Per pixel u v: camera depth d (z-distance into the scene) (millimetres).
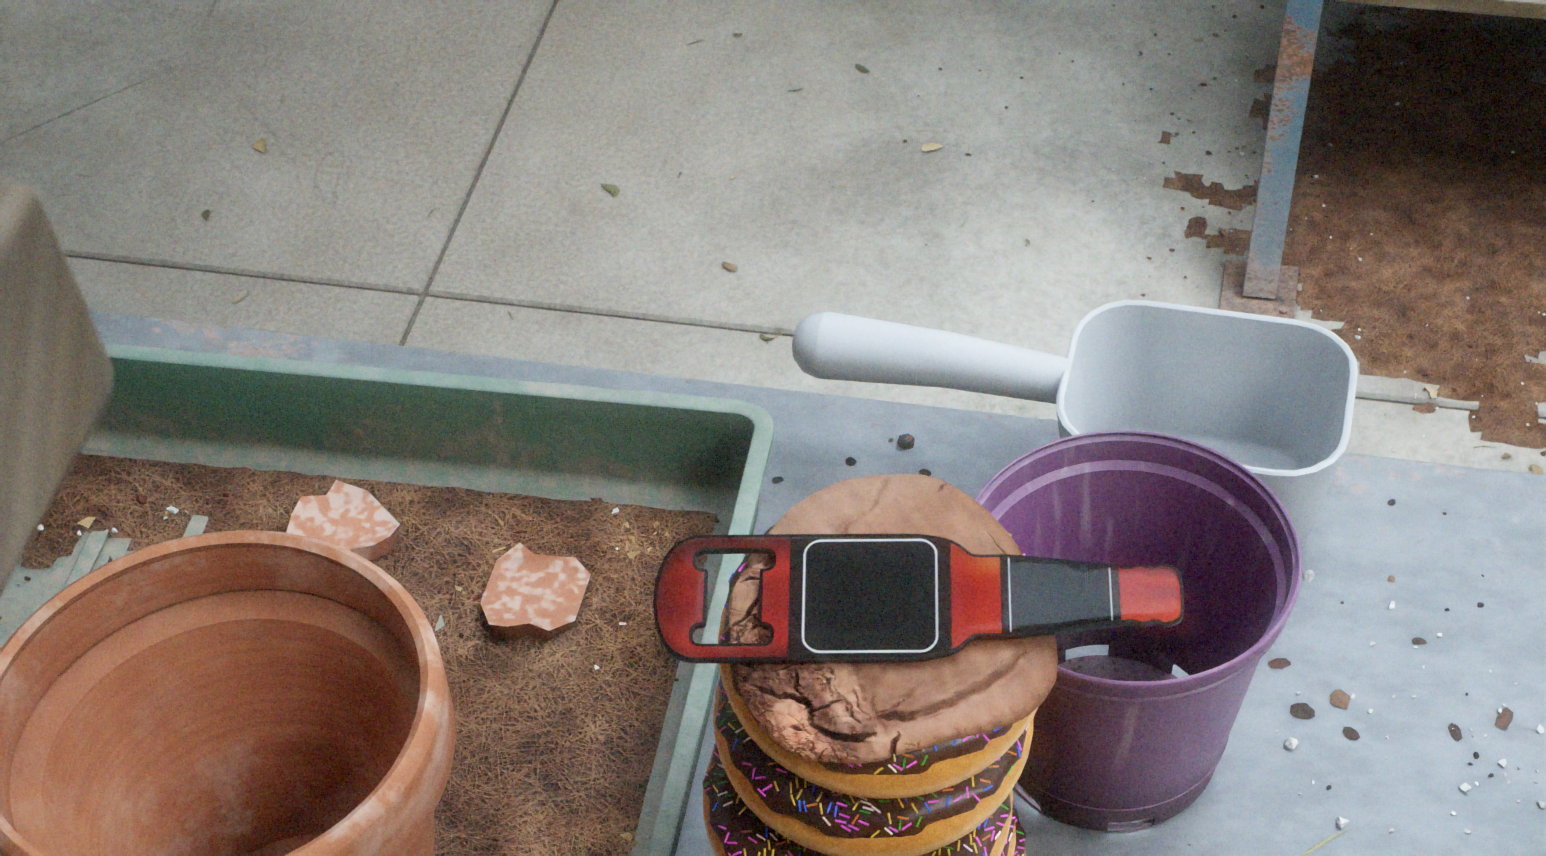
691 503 882
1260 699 821
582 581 849
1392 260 2258
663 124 2423
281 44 2526
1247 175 2348
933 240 2296
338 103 2458
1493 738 808
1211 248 2279
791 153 2388
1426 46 2474
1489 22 2502
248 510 882
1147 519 778
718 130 2414
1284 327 844
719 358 2195
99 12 2571
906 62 2481
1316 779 798
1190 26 2510
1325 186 2333
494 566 854
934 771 621
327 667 719
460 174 2378
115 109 2459
